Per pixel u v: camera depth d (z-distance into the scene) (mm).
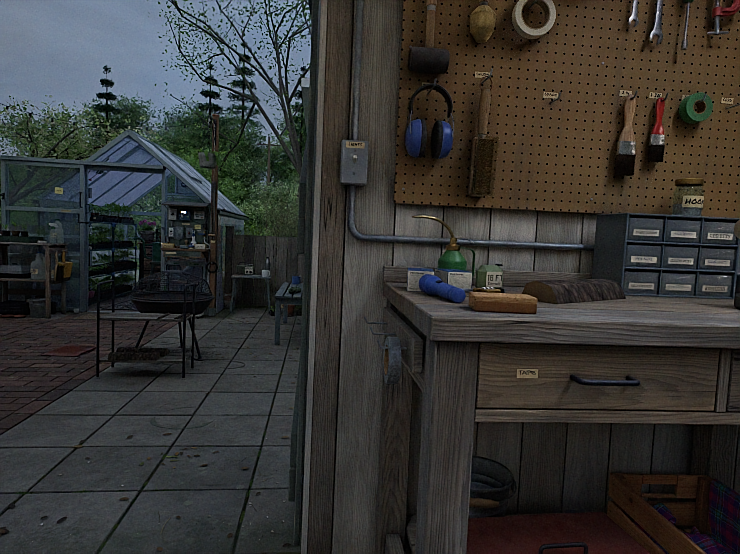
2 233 5308
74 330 4787
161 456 2229
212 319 5703
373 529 1496
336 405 1454
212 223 5840
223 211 6098
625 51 1435
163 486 1975
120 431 2484
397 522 1395
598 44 1425
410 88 1379
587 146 1445
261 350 4304
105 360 3331
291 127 9824
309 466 1459
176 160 6801
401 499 1391
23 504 1815
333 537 1485
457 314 840
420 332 1035
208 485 1997
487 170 1352
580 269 1499
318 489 1468
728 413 897
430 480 845
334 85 1381
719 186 1498
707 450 1493
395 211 1429
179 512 1798
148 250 7774
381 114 1401
